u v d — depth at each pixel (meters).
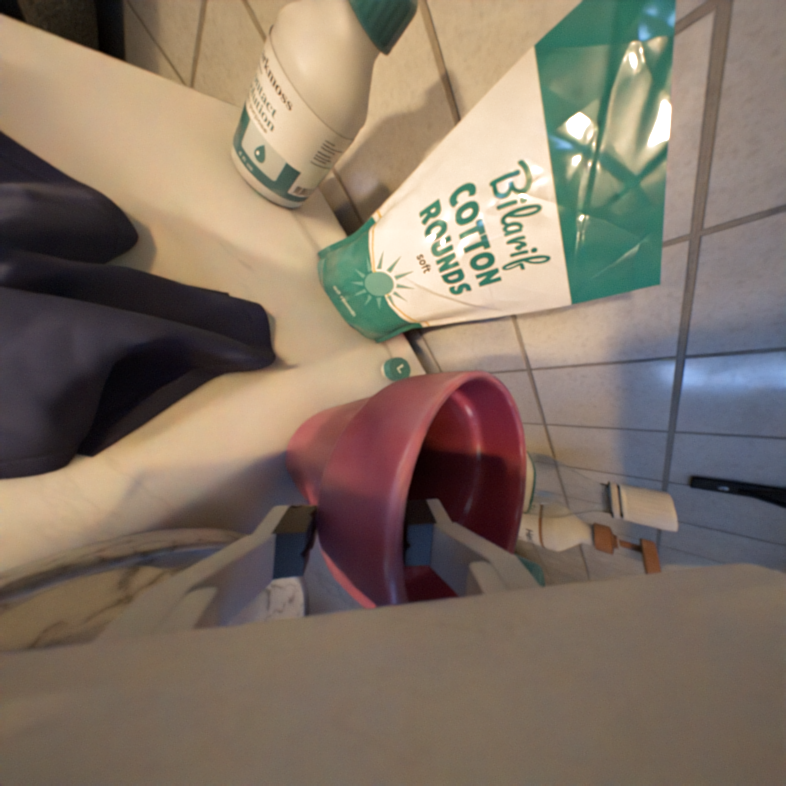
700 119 0.109
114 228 0.096
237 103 0.200
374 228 0.136
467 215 0.111
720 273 0.138
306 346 0.173
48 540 0.088
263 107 0.113
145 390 0.109
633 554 0.400
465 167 0.104
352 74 0.102
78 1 0.178
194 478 0.120
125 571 0.099
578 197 0.099
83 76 0.103
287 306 0.164
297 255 0.173
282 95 0.107
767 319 0.142
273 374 0.154
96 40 0.203
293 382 0.163
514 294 0.133
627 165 0.087
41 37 0.095
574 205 0.101
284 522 0.068
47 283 0.077
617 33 0.072
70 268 0.079
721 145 0.111
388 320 0.178
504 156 0.098
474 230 0.113
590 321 0.188
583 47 0.076
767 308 0.139
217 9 0.163
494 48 0.122
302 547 0.065
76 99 0.101
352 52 0.097
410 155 0.169
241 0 0.154
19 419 0.074
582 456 0.296
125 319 0.086
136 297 0.099
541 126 0.090
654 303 0.162
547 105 0.086
